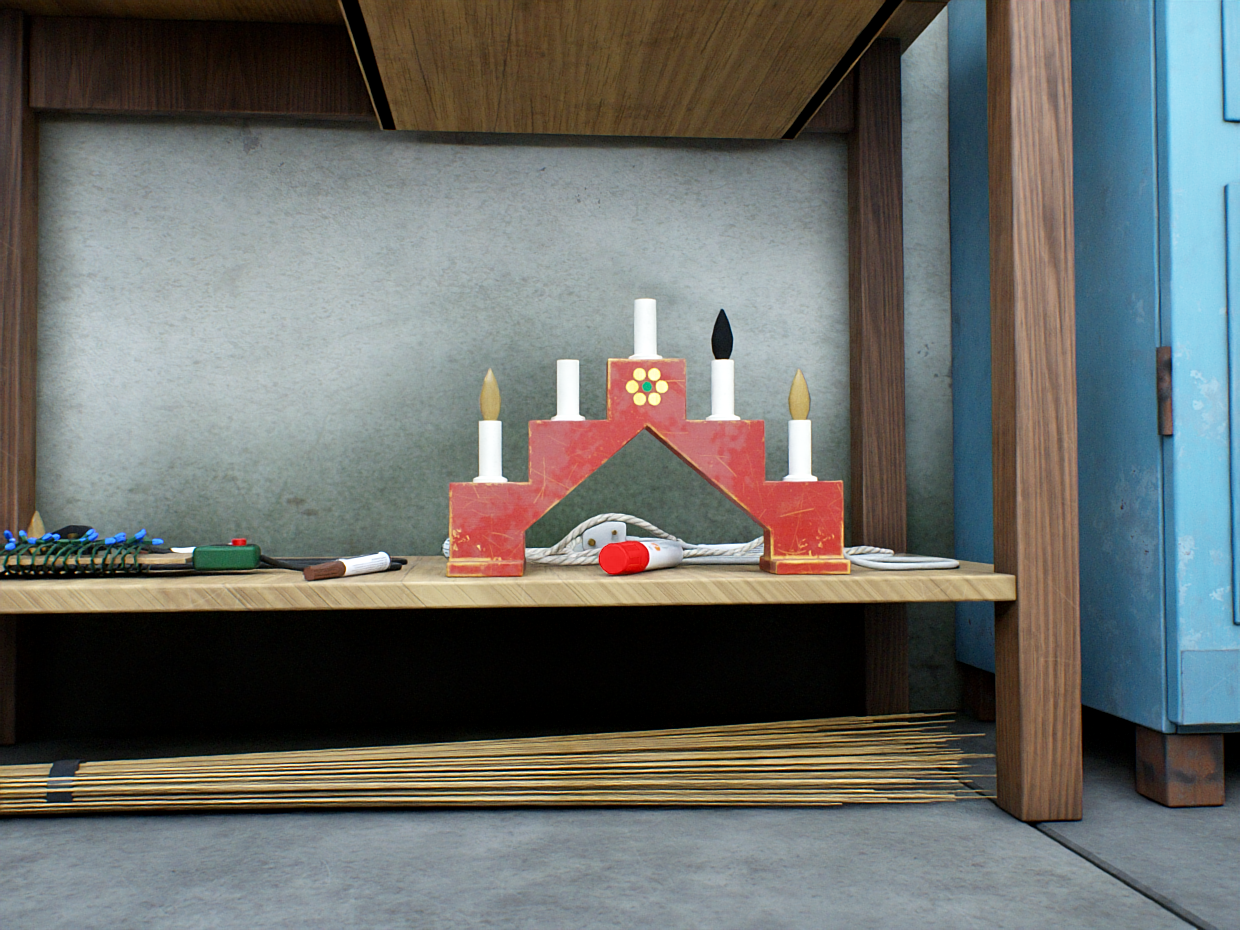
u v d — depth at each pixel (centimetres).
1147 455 98.0
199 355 133.4
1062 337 93.3
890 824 91.9
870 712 131.7
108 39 127.6
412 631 134.6
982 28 131.7
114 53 127.6
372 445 134.9
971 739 124.5
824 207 140.6
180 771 95.4
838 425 140.0
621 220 138.3
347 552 134.3
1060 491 92.9
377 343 135.3
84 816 95.4
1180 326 94.5
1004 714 95.0
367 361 135.1
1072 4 110.8
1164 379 94.6
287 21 129.1
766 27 102.4
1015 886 77.0
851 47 107.0
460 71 112.5
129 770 95.0
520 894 75.9
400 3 97.1
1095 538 106.7
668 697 137.1
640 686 136.9
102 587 86.5
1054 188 93.5
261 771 96.5
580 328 137.5
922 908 73.0
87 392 132.1
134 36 127.8
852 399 136.4
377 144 135.9
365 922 71.0
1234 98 95.0
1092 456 107.2
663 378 96.9
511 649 135.6
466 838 88.6
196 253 133.7
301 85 129.4
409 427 135.3
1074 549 92.8
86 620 131.4
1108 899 74.4
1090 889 76.4
